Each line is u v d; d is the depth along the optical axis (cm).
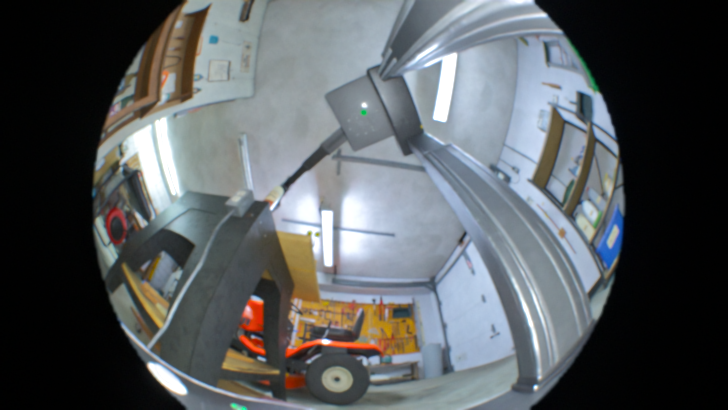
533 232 15.3
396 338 258.3
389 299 338.7
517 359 7.2
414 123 70.1
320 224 264.3
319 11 93.8
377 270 332.3
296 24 102.6
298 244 76.6
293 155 200.3
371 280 343.3
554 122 61.1
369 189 225.6
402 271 334.2
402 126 71.4
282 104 162.6
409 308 312.3
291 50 124.0
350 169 210.1
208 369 11.3
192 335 13.6
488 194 26.2
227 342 23.5
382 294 342.4
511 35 5.0
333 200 237.5
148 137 131.0
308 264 85.8
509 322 12.9
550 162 84.5
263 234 59.0
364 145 84.5
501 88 126.5
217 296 26.4
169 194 242.8
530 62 68.0
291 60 131.7
